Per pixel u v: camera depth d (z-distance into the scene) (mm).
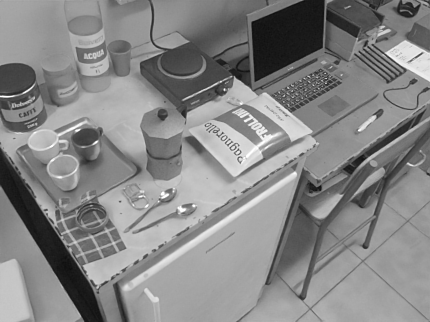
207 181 938
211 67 1119
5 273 754
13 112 951
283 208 1153
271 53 1315
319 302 1719
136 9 1173
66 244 821
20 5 964
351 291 1757
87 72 1057
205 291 1157
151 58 1130
